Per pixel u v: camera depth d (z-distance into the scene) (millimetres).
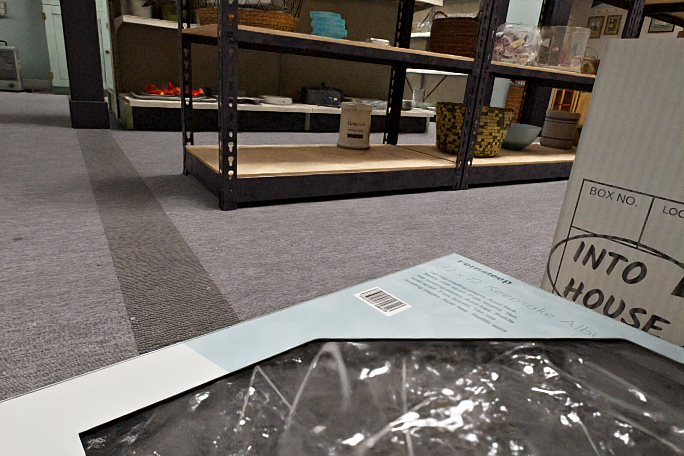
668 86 314
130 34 2545
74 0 2081
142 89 2670
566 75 1779
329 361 246
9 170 1382
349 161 1487
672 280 323
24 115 2525
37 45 4011
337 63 3307
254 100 2630
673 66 310
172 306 700
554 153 2163
